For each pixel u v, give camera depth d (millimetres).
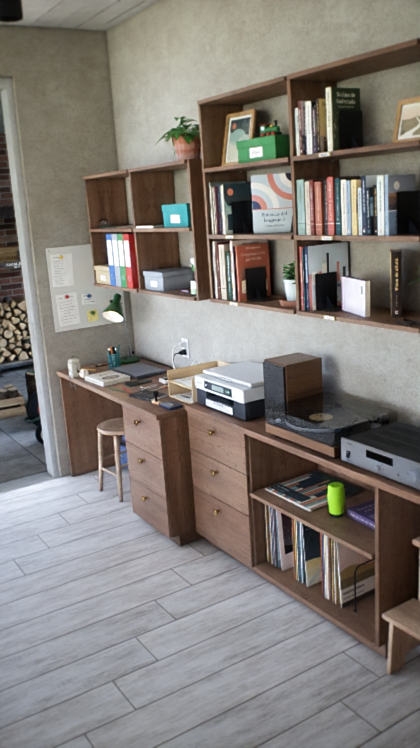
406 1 2534
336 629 2942
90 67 4490
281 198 3179
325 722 2417
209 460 3494
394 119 2687
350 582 2948
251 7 3265
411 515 2661
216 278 3492
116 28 4385
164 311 4529
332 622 2978
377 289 2931
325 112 2690
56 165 4480
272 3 3139
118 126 4600
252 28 3288
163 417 3562
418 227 2567
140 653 2874
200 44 3663
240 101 3307
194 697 2591
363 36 2736
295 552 3152
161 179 4090
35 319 4616
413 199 2530
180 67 3860
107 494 4512
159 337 4653
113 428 4381
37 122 4369
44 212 4489
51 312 4625
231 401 3388
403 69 2606
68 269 4630
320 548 3137
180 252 4225
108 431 4319
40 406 4827
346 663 2721
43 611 3226
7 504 4457
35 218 4465
